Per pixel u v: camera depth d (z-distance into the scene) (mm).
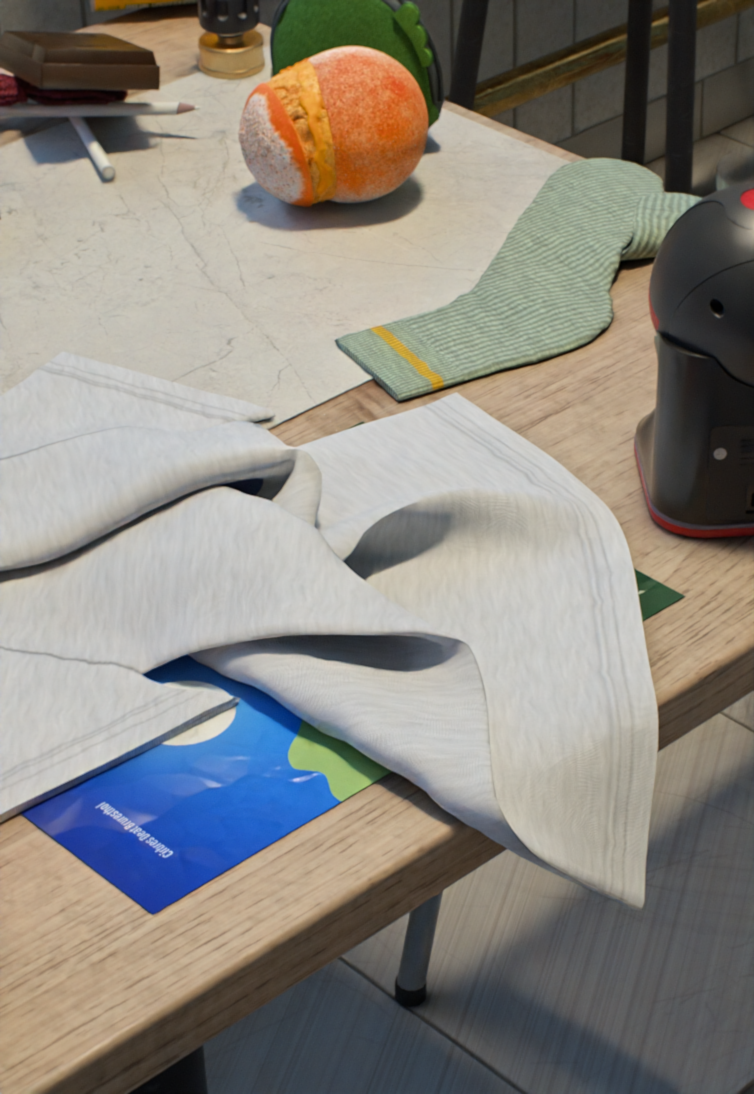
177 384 1273
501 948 2031
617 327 1324
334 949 979
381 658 1069
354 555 1143
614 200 1419
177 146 1508
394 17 1451
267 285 1365
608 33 2705
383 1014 1973
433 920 1929
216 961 942
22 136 1527
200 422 1241
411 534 1142
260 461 1142
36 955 947
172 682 1081
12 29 2424
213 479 1140
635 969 2008
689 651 1093
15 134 1529
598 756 1037
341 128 1385
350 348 1299
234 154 1497
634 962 2015
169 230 1420
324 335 1320
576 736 1038
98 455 1181
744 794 2180
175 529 1122
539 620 1104
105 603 1108
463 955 2025
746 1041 1942
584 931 2045
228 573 1090
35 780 1022
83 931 957
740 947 2026
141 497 1136
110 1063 913
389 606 1075
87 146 1495
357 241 1405
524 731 1038
